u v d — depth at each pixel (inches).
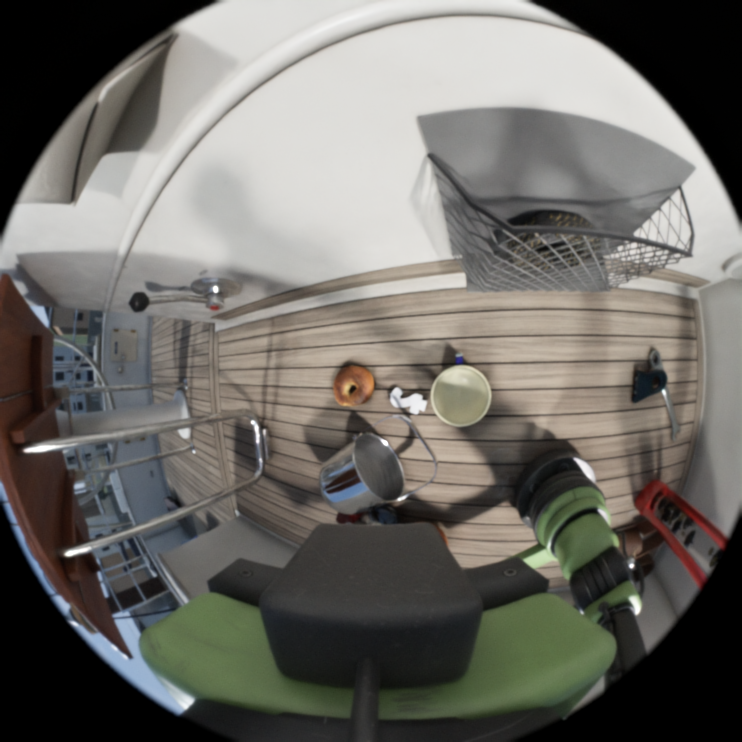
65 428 12.49
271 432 25.59
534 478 13.17
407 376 18.91
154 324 47.77
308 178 6.73
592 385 12.77
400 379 19.15
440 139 4.78
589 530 6.50
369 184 7.37
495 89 2.47
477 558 16.19
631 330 10.90
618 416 11.58
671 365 8.66
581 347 13.16
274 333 24.98
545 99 2.10
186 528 47.47
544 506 10.32
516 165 5.17
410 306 18.67
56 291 5.56
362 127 4.54
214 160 4.58
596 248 6.86
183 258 10.49
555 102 2.02
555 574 12.54
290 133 4.43
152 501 45.41
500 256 12.04
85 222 3.31
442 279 17.73
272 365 25.13
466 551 16.67
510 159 4.97
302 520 24.38
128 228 5.53
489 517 16.03
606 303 11.91
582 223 6.24
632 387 10.98
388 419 19.64
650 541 6.75
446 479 17.66
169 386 32.64
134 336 46.06
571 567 5.92
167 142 2.86
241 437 28.33
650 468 9.34
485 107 3.21
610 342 11.95
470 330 16.80
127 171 2.86
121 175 2.81
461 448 17.19
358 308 20.58
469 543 16.61
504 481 15.69
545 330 14.39
